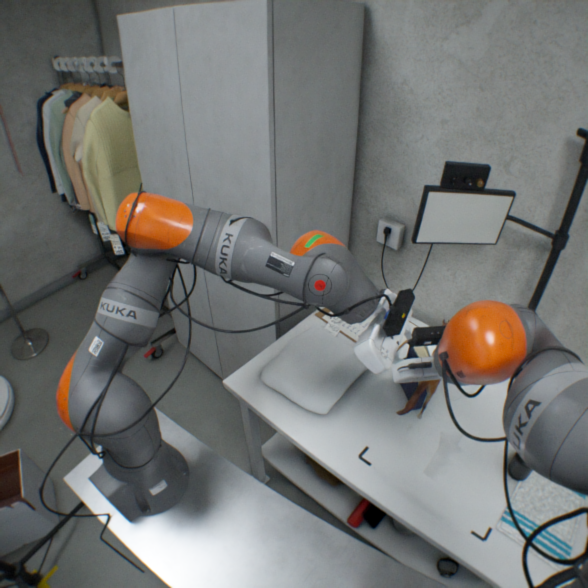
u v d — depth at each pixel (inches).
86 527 56.47
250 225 31.72
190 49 40.32
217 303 64.61
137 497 36.50
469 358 20.67
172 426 46.87
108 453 33.27
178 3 60.27
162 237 30.49
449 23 35.27
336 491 56.03
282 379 46.67
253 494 40.36
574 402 13.81
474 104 38.36
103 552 53.54
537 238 40.47
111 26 78.09
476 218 39.04
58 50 77.39
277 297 52.70
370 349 30.41
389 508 35.64
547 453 13.87
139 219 29.97
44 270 100.62
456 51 36.50
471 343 20.51
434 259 52.15
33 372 82.35
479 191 36.71
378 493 36.99
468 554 31.25
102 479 34.79
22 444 67.57
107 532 56.25
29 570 50.41
